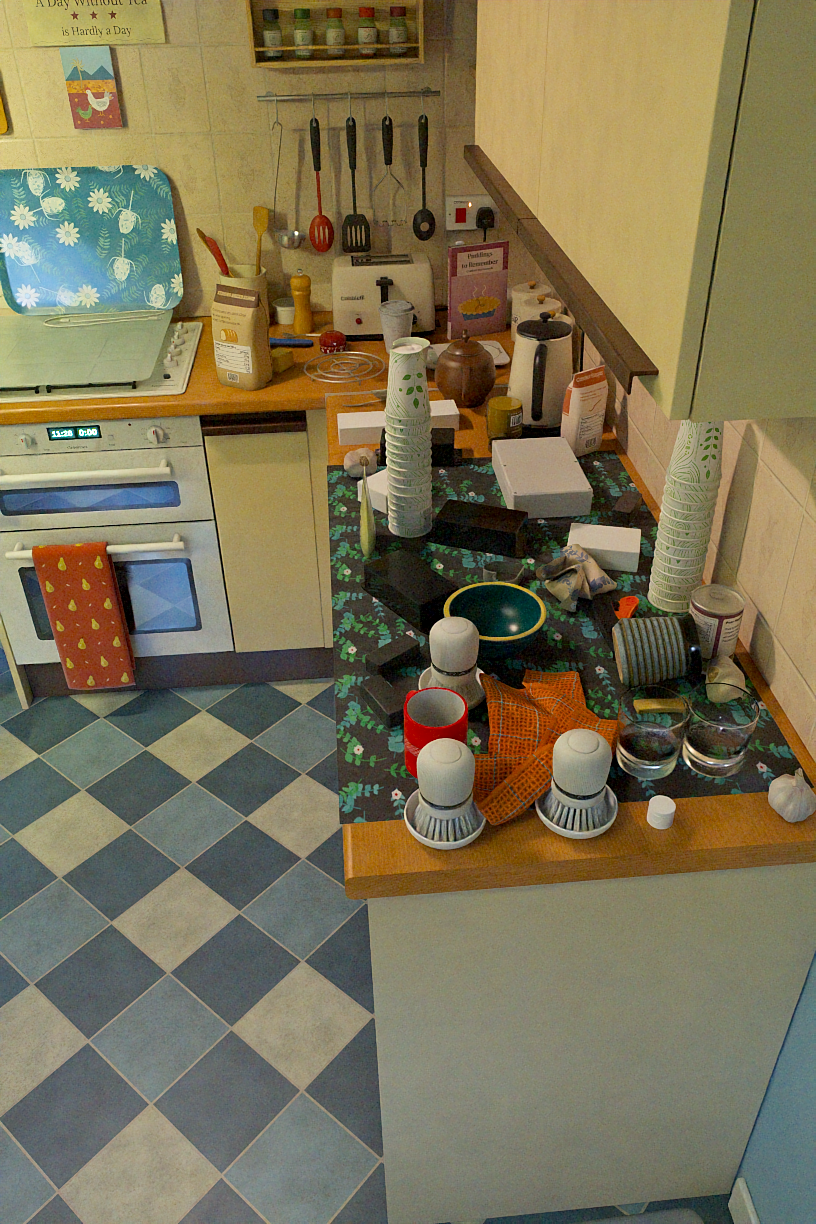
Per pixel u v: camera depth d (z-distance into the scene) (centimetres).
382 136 249.0
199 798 248.1
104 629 255.7
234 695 281.4
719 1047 141.8
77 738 267.4
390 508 174.2
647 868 116.0
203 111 248.1
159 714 275.1
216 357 231.9
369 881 113.0
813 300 79.1
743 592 145.7
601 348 94.5
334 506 184.6
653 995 132.8
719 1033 139.6
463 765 110.4
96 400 228.8
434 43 244.0
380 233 268.7
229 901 221.5
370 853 115.2
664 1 79.0
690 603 139.8
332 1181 171.6
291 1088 185.5
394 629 151.9
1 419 226.0
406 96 246.7
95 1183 171.9
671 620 135.0
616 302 97.5
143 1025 196.7
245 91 246.4
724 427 148.9
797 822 118.1
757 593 140.7
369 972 205.9
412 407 161.0
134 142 250.7
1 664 295.1
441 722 128.2
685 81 75.6
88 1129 179.7
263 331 227.2
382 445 195.6
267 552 255.2
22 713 276.3
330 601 265.7
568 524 177.7
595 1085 144.7
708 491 142.2
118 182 255.1
